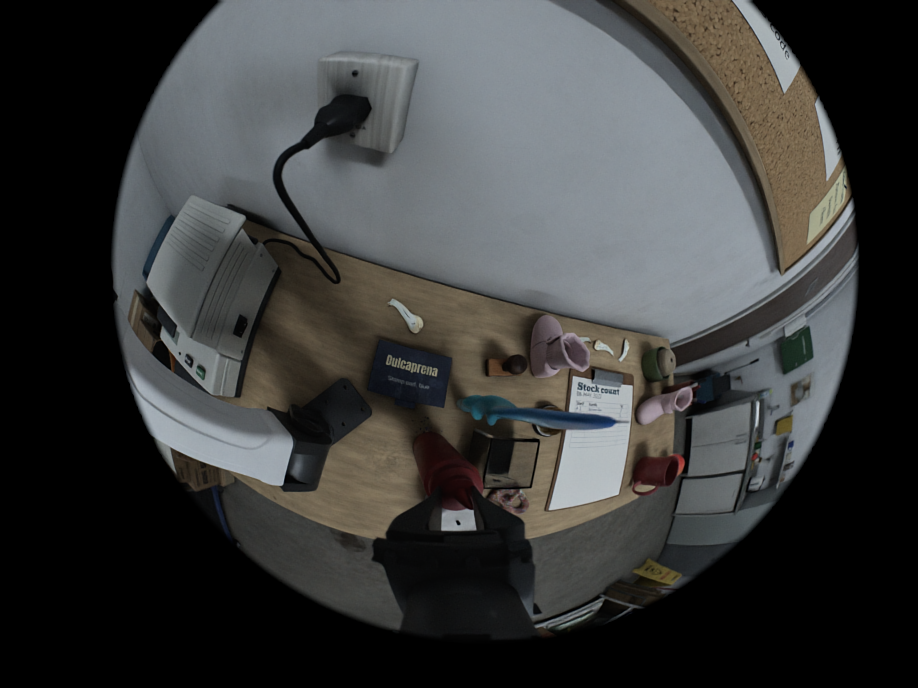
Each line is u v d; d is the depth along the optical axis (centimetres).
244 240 18.7
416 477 23.8
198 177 20.0
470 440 29.6
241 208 29.8
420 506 9.0
